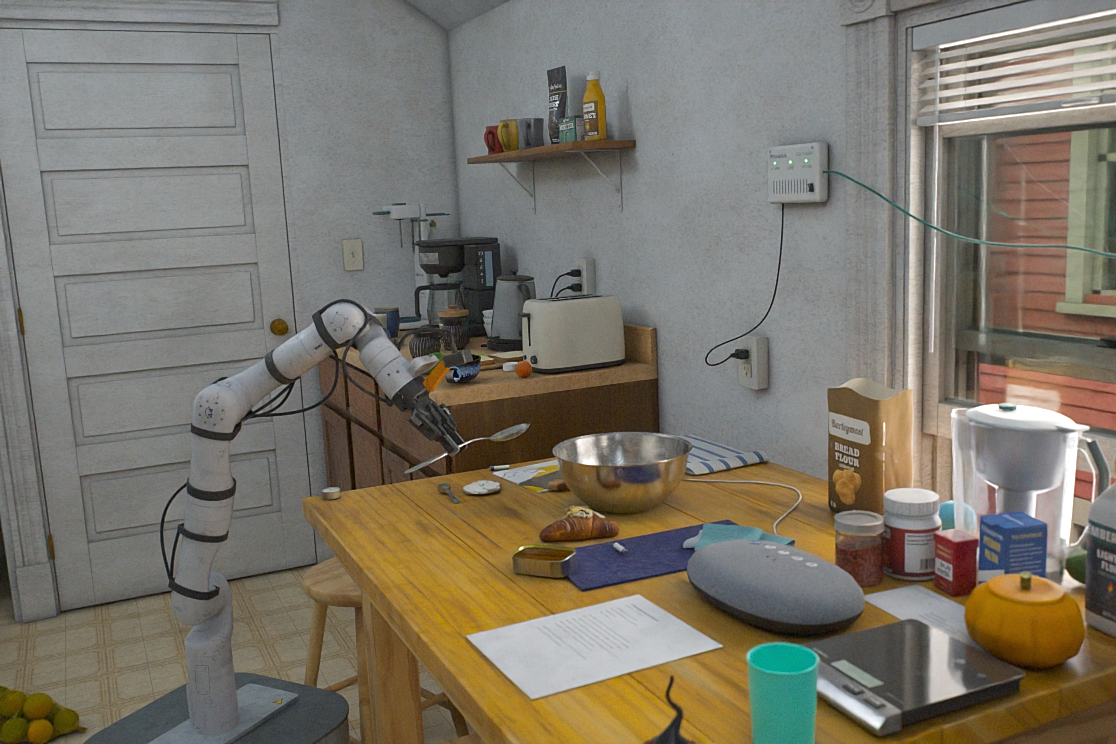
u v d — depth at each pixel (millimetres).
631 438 2125
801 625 1356
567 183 3212
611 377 2778
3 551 4309
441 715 2826
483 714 1234
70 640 3455
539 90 3319
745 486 2107
